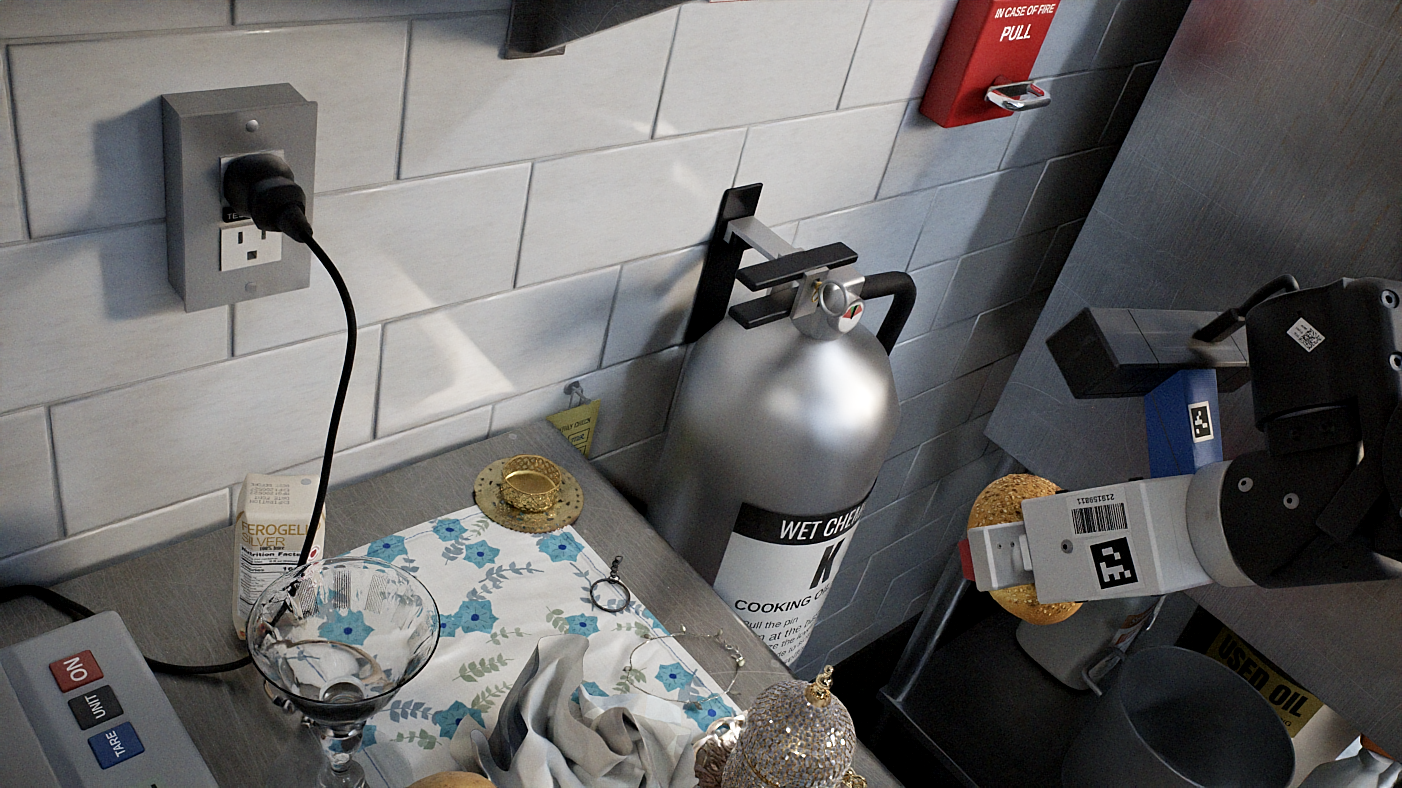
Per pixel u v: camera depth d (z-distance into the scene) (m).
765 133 0.927
